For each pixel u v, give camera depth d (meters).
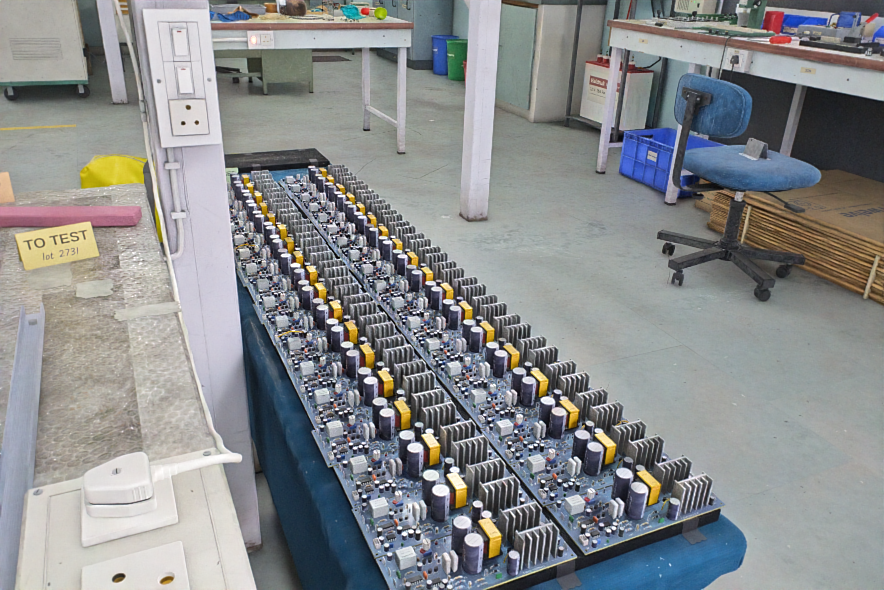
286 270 1.462
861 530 1.600
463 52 6.846
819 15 3.695
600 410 0.998
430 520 0.850
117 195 1.157
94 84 6.113
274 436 1.241
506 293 2.646
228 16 3.844
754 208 3.113
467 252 2.996
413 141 4.707
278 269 1.479
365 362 1.134
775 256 2.810
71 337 0.742
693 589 0.869
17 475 0.543
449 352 1.208
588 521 0.852
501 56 5.586
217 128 1.077
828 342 2.389
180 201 1.135
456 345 1.209
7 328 0.755
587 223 3.374
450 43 6.847
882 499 1.695
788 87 3.927
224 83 6.394
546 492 0.894
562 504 0.883
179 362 0.705
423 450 0.907
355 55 8.371
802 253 2.933
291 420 1.064
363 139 4.708
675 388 2.099
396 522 0.836
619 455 0.973
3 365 0.690
